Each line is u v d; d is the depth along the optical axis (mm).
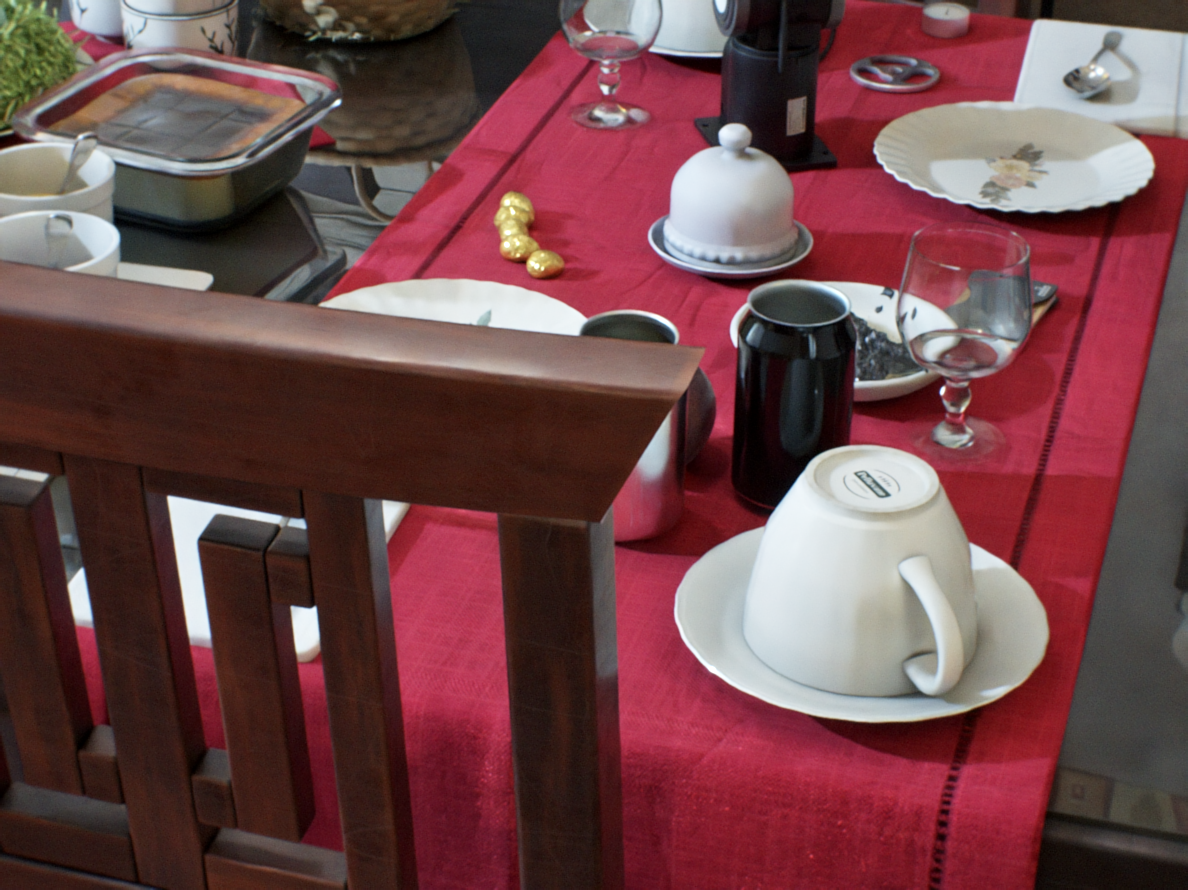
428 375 964
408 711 1290
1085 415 1565
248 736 1127
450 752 1289
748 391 1427
